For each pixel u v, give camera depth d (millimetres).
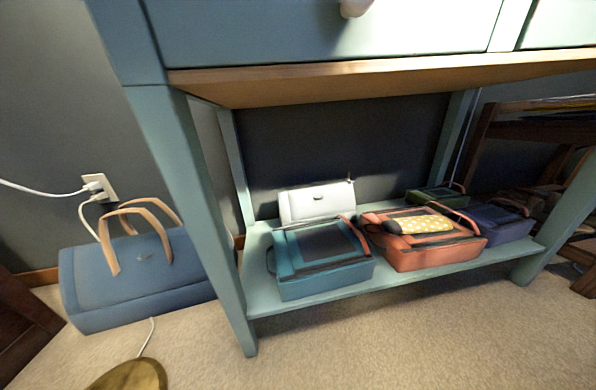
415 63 198
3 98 437
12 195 530
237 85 195
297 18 161
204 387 370
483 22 189
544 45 212
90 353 446
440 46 192
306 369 382
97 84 456
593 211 554
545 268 555
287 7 156
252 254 515
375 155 688
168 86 165
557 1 193
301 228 508
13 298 428
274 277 403
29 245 604
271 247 484
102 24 139
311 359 397
